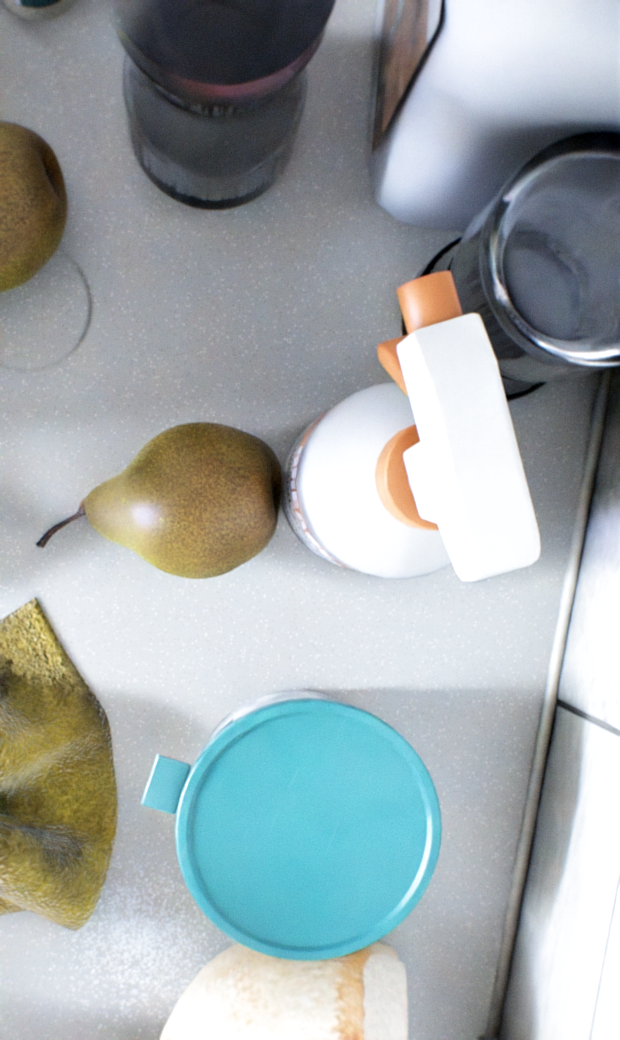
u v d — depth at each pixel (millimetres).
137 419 543
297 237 539
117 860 565
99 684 555
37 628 549
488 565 315
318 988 504
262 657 558
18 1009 570
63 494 545
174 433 490
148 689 557
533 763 570
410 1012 581
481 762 570
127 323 538
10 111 526
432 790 481
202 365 542
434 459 318
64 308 536
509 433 307
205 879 482
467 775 570
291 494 479
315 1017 494
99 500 516
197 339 541
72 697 553
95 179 531
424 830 485
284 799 480
